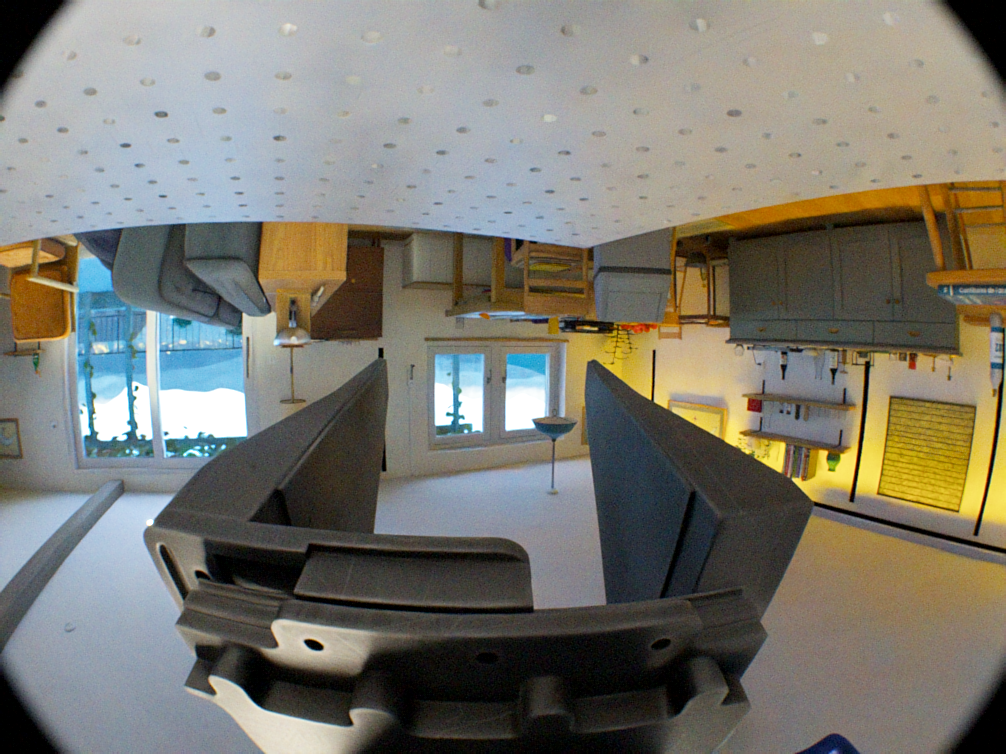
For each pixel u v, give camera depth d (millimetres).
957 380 1979
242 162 346
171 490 3218
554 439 3810
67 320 1789
